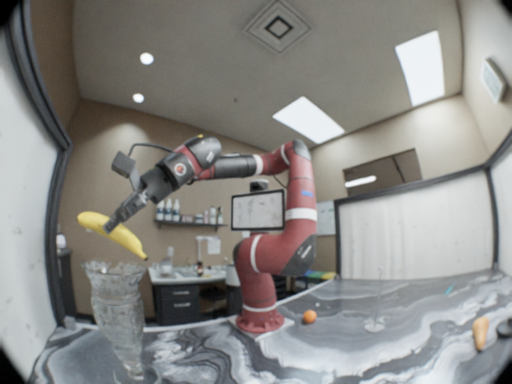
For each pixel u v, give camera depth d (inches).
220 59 56.03
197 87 69.93
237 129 107.28
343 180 107.72
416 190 34.83
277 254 19.62
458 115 46.84
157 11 30.27
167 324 49.79
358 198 47.49
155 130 84.23
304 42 48.11
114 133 68.27
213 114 91.13
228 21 39.93
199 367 11.62
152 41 41.42
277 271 19.68
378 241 41.64
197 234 89.86
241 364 13.12
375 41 40.60
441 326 9.27
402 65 46.25
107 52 37.72
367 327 17.47
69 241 44.75
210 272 75.38
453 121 50.09
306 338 18.33
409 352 8.53
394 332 13.72
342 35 42.26
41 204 9.22
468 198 21.82
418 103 64.75
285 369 12.08
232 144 117.38
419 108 67.37
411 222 34.80
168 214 77.14
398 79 54.93
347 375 9.16
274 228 25.44
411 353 8.18
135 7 25.47
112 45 35.85
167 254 76.84
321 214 115.95
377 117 86.25
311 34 44.32
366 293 31.06
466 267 18.55
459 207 23.80
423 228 31.60
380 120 88.52
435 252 27.45
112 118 67.72
